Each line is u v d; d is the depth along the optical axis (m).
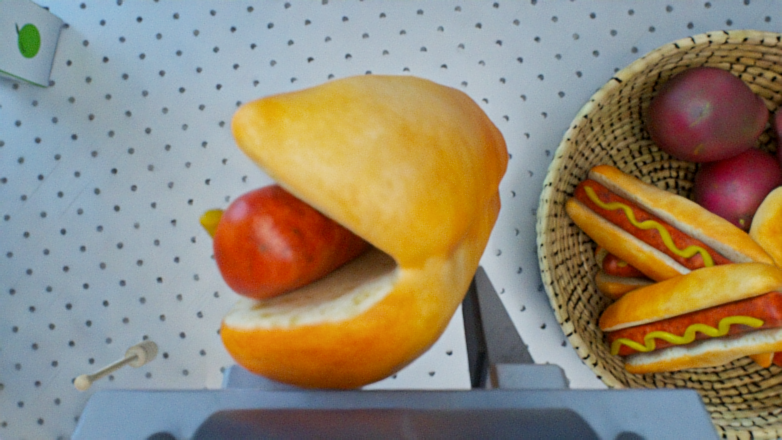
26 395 0.535
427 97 0.111
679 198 0.433
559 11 0.527
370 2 0.532
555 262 0.461
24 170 0.538
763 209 0.416
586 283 0.501
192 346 0.532
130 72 0.537
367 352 0.096
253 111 0.093
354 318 0.094
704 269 0.378
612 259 0.472
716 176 0.451
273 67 0.533
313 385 0.103
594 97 0.408
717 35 0.409
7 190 0.538
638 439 0.093
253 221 0.096
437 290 0.100
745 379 0.464
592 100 0.408
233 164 0.533
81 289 0.535
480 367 0.141
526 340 0.525
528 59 0.528
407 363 0.104
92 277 0.535
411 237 0.092
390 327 0.095
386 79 0.113
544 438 0.075
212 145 0.534
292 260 0.096
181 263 0.533
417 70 0.530
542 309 0.525
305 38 0.533
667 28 0.525
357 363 0.098
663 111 0.425
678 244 0.422
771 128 0.485
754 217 0.429
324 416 0.081
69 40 0.538
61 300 0.536
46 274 0.536
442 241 0.096
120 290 0.534
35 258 0.537
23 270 0.537
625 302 0.435
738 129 0.418
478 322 0.143
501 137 0.173
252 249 0.096
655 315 0.401
